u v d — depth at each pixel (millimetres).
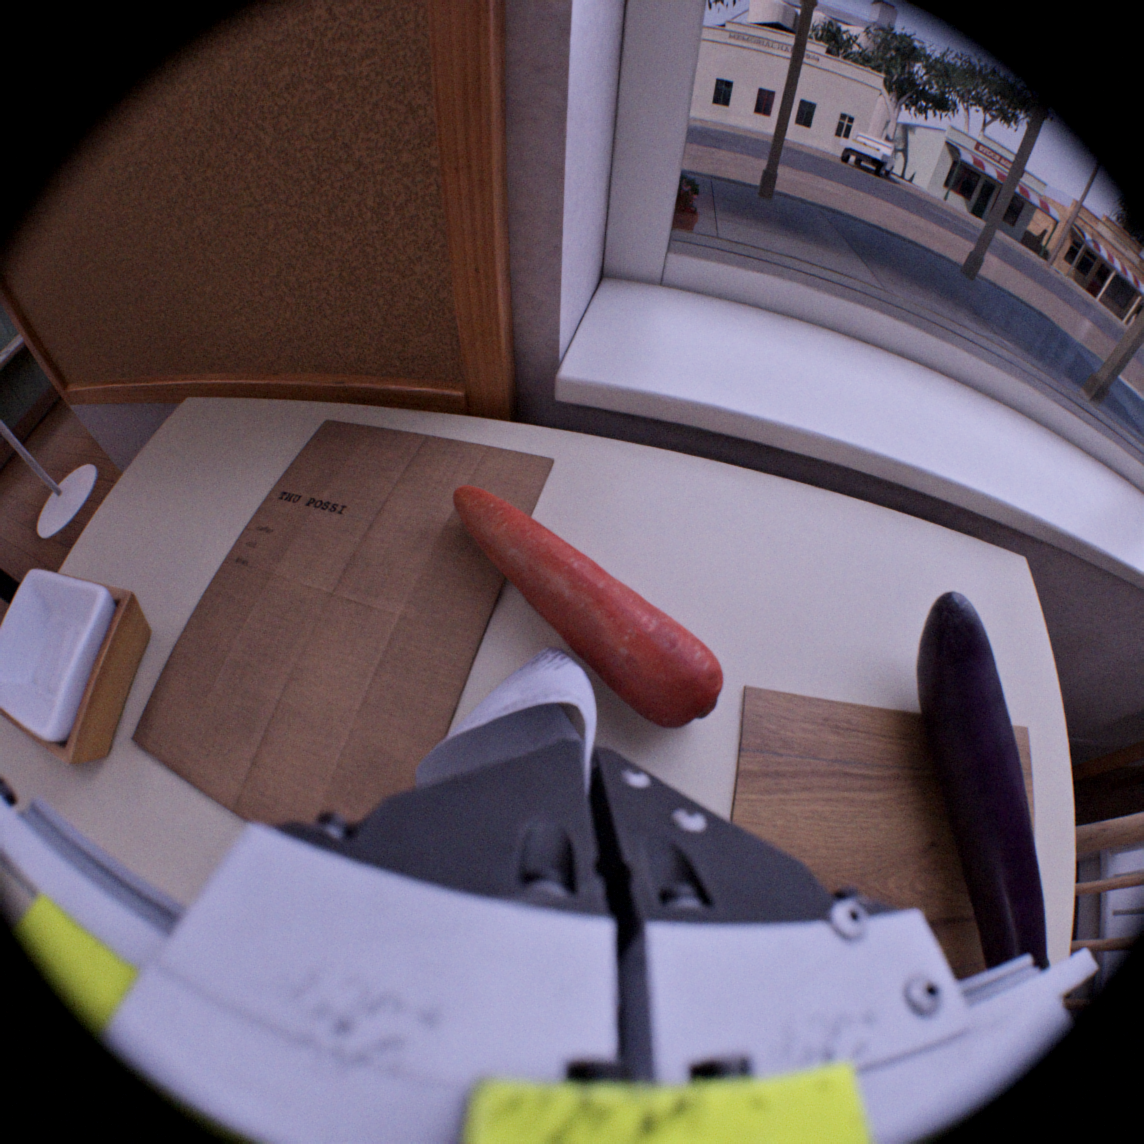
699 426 280
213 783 158
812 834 165
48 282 206
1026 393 311
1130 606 292
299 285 239
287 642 197
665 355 292
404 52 114
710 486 265
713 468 274
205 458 267
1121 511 273
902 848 159
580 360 282
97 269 207
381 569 221
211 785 157
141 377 327
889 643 216
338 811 161
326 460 259
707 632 216
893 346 339
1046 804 163
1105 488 289
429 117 146
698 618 220
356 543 228
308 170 168
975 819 138
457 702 191
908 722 191
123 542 226
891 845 160
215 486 253
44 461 1310
